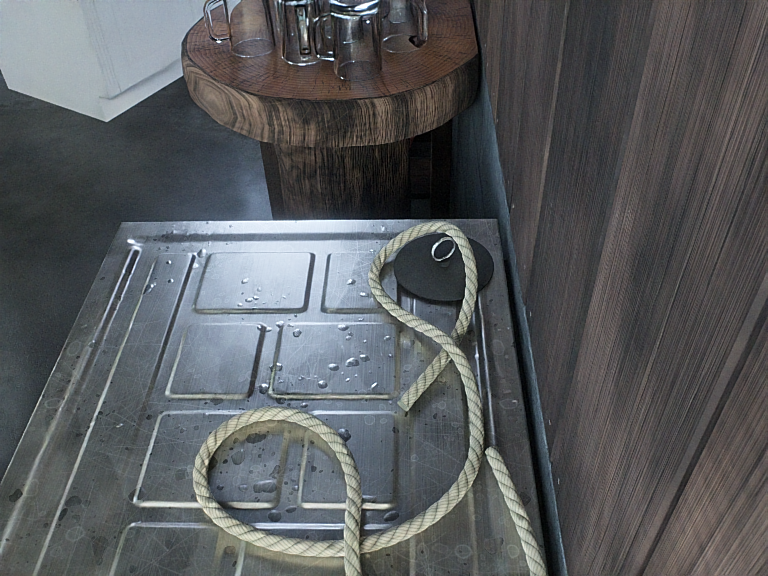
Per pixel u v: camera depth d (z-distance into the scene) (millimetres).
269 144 1603
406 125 997
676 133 282
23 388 1596
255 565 518
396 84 989
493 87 918
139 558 524
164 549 528
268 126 994
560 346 510
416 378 640
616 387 368
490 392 625
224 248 784
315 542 518
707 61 251
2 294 1822
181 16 2489
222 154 2268
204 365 658
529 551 510
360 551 516
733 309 232
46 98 2546
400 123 990
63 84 2429
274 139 1010
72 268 1888
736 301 230
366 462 578
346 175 1194
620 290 360
